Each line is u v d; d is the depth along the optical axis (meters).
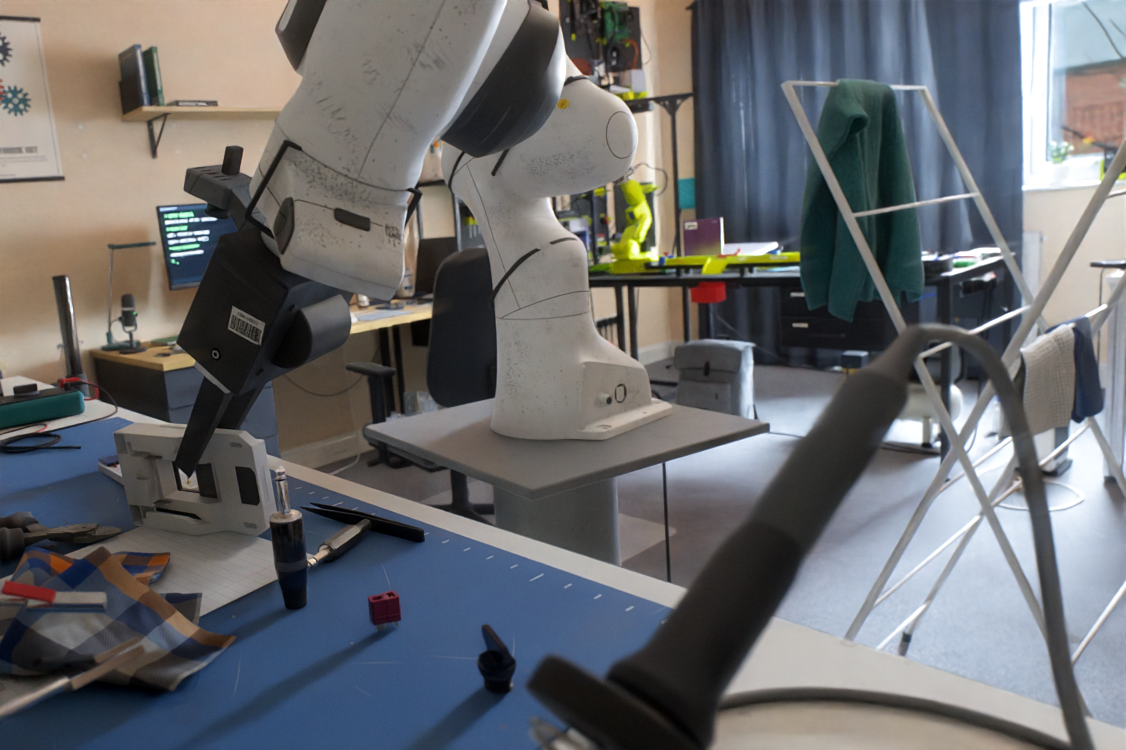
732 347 3.522
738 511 2.758
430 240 4.001
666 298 5.445
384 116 0.403
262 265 0.457
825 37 4.309
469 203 0.964
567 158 0.831
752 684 0.356
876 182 1.523
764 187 4.692
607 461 0.816
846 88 1.428
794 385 4.375
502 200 0.930
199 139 3.360
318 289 0.481
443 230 4.204
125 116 3.122
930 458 3.067
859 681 0.350
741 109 4.738
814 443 0.212
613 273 4.021
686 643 0.183
